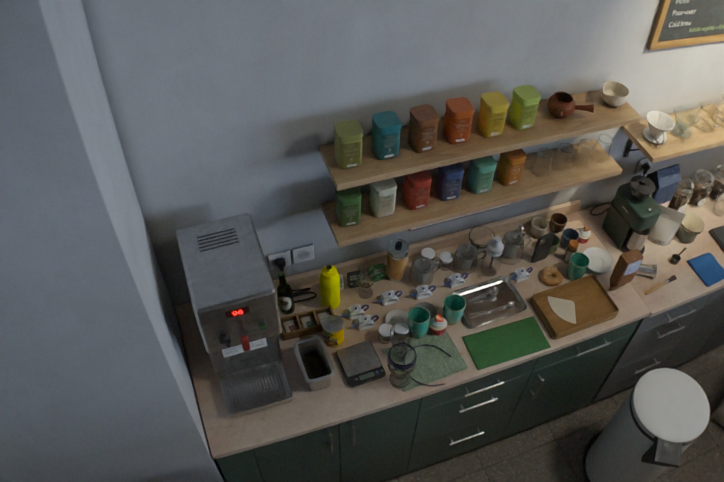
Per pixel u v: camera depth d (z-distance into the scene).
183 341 2.426
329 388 2.255
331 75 1.897
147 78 1.684
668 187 2.684
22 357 1.402
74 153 1.076
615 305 2.462
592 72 2.262
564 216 2.741
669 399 2.468
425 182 2.173
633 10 2.101
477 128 2.148
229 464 2.206
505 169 2.300
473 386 2.415
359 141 1.939
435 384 2.274
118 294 1.369
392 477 2.964
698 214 2.886
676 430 2.379
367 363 2.298
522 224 2.763
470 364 2.330
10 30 0.872
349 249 2.514
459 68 2.044
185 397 1.819
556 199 2.758
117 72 1.635
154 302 1.686
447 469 2.994
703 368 3.356
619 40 2.187
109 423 1.726
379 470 2.738
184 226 2.126
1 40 0.877
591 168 2.428
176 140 1.868
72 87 1.058
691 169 2.991
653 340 2.811
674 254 2.684
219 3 1.602
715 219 2.868
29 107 0.977
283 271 2.472
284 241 2.353
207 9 1.602
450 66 2.026
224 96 1.818
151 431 1.830
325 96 1.946
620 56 2.249
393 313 2.459
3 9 0.844
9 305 1.272
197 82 1.752
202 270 1.887
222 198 2.098
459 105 2.024
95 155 1.191
